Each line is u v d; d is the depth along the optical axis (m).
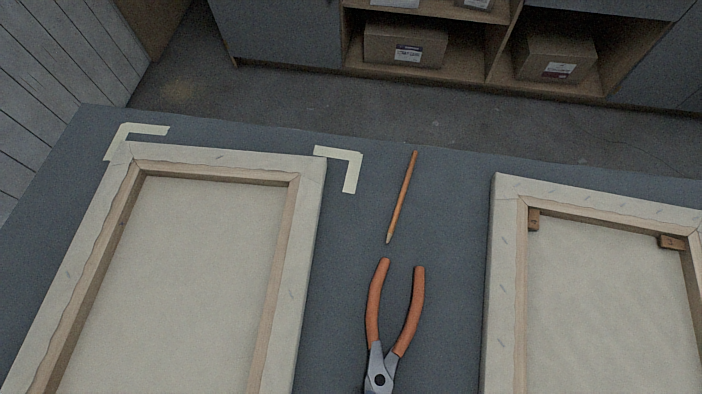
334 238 0.439
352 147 0.501
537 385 0.370
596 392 0.368
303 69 1.800
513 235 0.427
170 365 0.371
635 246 0.442
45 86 1.272
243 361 0.374
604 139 1.659
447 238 0.443
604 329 0.396
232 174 0.455
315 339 0.387
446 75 1.680
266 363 0.357
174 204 0.453
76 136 0.497
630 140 1.660
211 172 0.456
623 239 0.446
